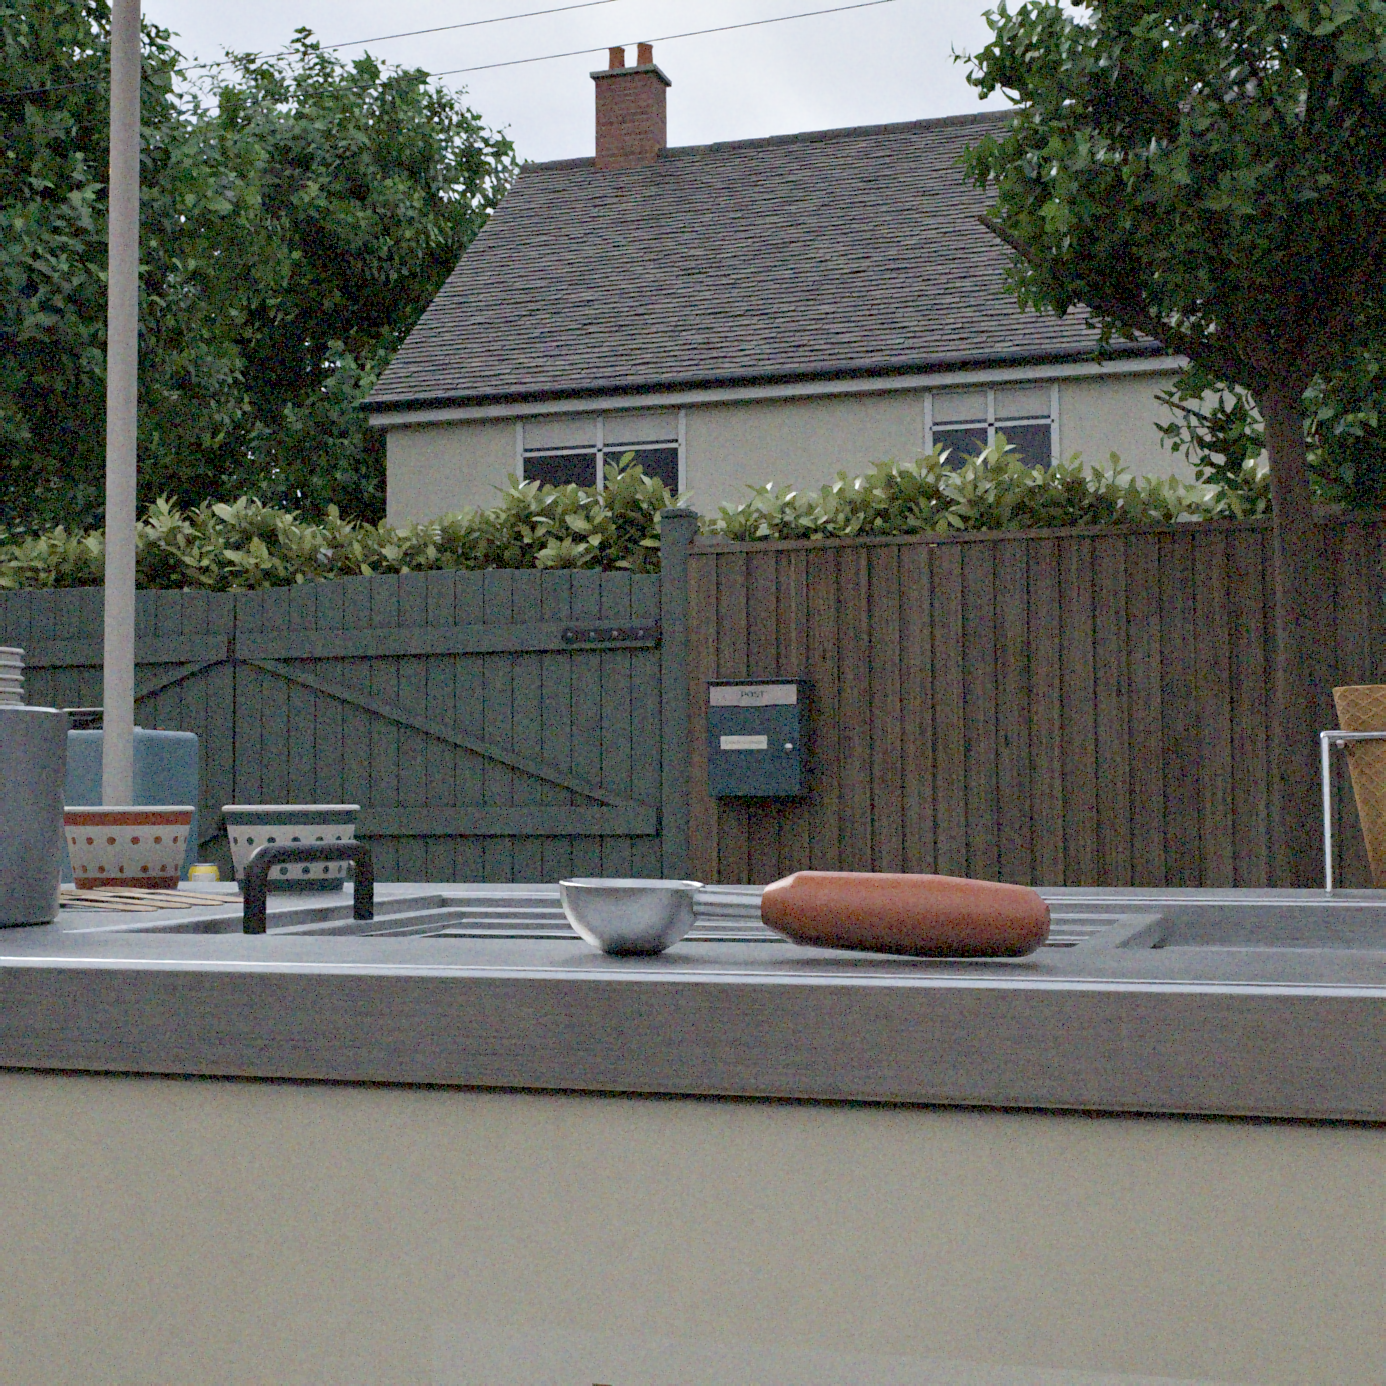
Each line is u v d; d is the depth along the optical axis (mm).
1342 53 4459
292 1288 694
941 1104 631
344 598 6913
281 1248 696
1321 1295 591
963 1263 624
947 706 6198
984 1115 625
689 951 737
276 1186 698
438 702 6781
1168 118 4987
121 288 1478
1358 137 4880
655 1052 650
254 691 7000
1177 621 5999
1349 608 5851
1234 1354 598
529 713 6677
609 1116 662
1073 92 5185
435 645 6769
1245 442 10243
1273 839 5883
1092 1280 612
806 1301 638
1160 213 4814
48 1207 726
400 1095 686
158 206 17643
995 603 6176
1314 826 5191
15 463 16545
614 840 6559
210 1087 709
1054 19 5493
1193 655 5974
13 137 17271
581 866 6589
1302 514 5233
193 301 18928
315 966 691
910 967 658
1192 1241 603
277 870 1260
